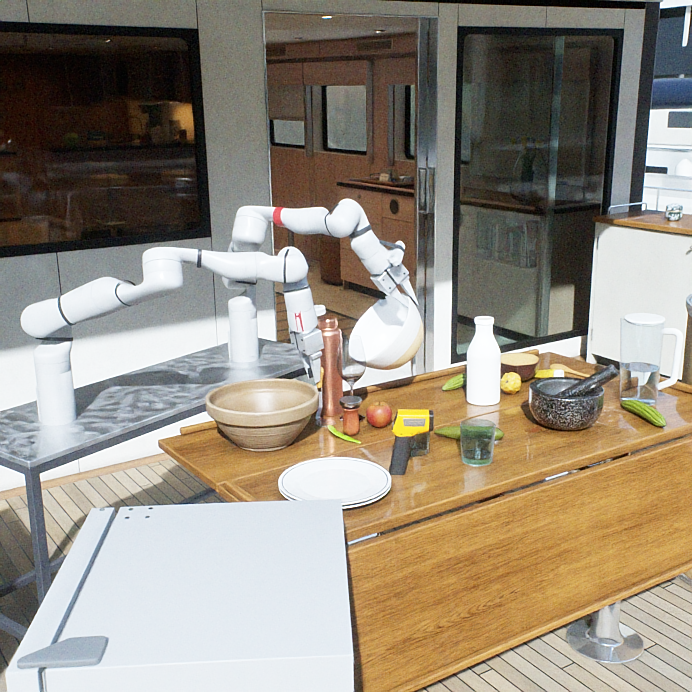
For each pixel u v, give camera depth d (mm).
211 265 2238
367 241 2427
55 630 1306
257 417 2173
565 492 2166
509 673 2594
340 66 7670
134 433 2490
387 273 2484
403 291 6693
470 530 2017
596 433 2368
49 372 2439
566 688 2532
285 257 2246
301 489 2016
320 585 1405
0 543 3370
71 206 9376
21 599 3003
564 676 2581
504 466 2169
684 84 9215
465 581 2039
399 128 7302
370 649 1922
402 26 5891
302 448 2293
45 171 11622
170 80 10621
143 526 1602
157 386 2791
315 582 1414
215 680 1236
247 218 2544
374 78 7410
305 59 8223
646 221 4926
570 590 2244
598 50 5513
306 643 1263
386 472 2077
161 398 2683
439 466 2172
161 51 10107
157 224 9915
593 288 5253
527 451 2256
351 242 2447
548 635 2767
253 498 1966
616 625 2691
